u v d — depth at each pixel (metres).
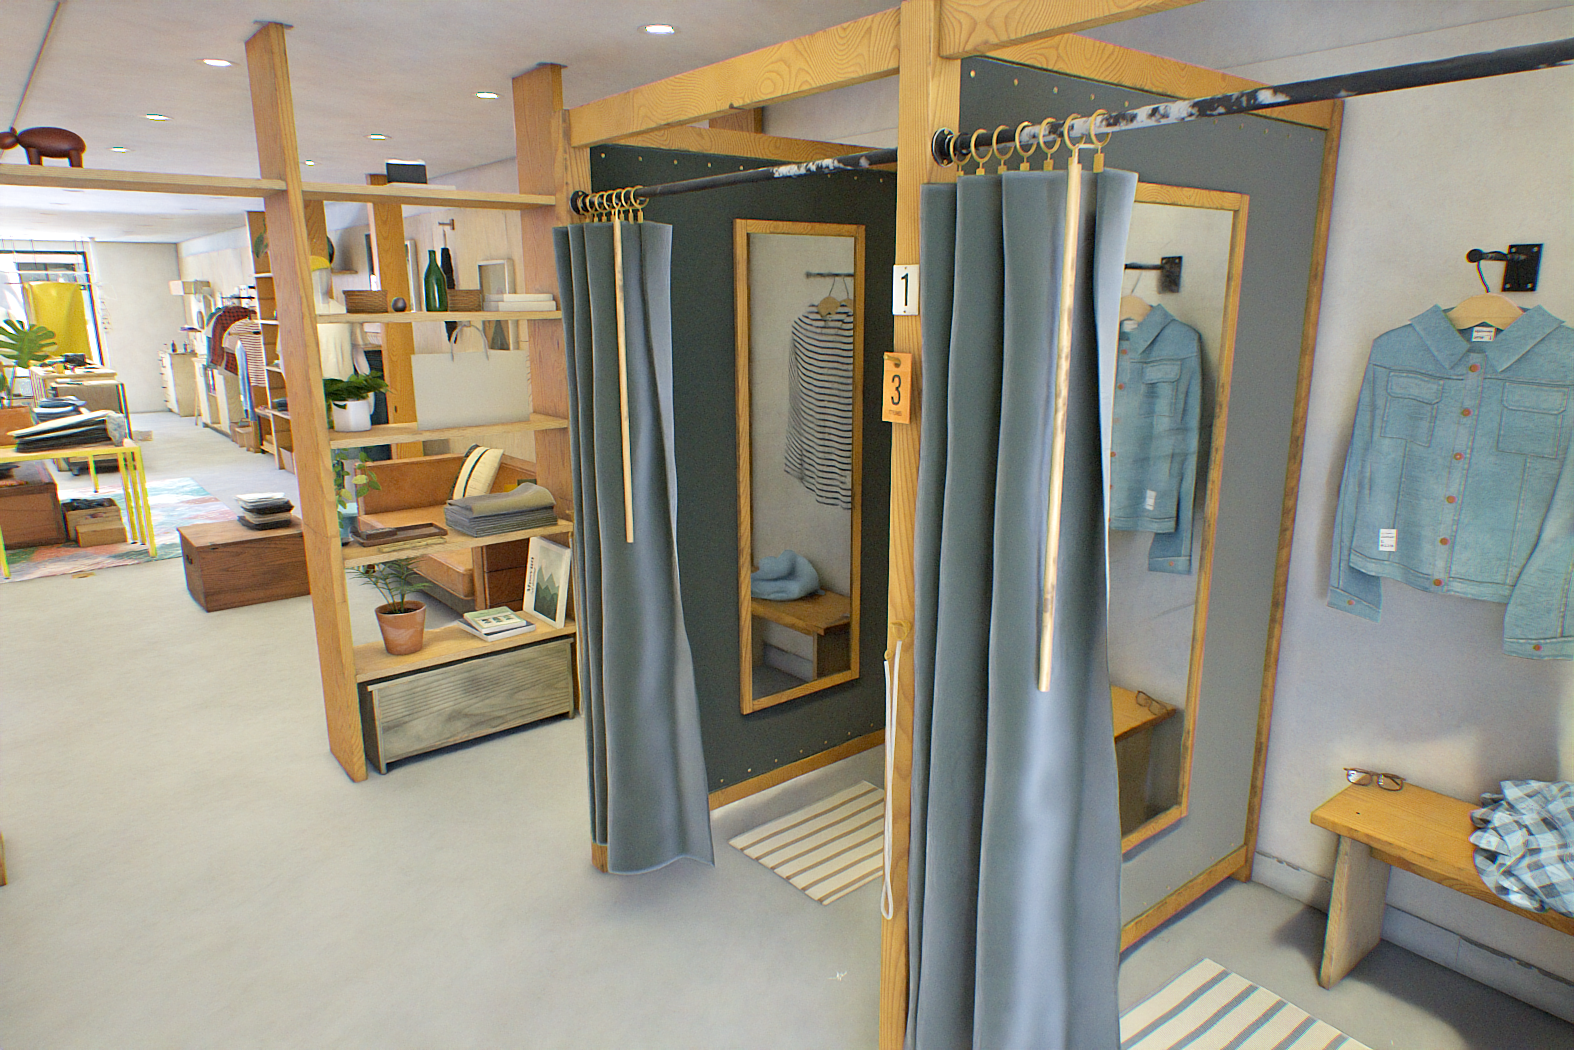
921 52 1.553
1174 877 2.606
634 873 2.639
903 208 1.631
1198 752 2.563
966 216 1.460
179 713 4.088
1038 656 1.536
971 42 1.496
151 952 2.596
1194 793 2.591
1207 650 2.494
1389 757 2.551
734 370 2.923
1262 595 2.633
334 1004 2.401
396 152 5.600
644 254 2.322
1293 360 2.504
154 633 5.065
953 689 1.642
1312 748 2.702
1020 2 1.420
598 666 2.644
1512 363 2.055
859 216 3.117
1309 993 2.417
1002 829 1.576
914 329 1.652
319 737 3.857
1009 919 1.611
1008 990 1.631
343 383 3.377
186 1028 2.325
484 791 3.428
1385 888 2.558
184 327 13.687
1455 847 2.218
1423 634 2.446
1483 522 2.148
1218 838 2.731
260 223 9.362
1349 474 2.342
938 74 1.556
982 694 1.644
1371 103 2.360
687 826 2.693
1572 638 2.054
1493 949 2.426
